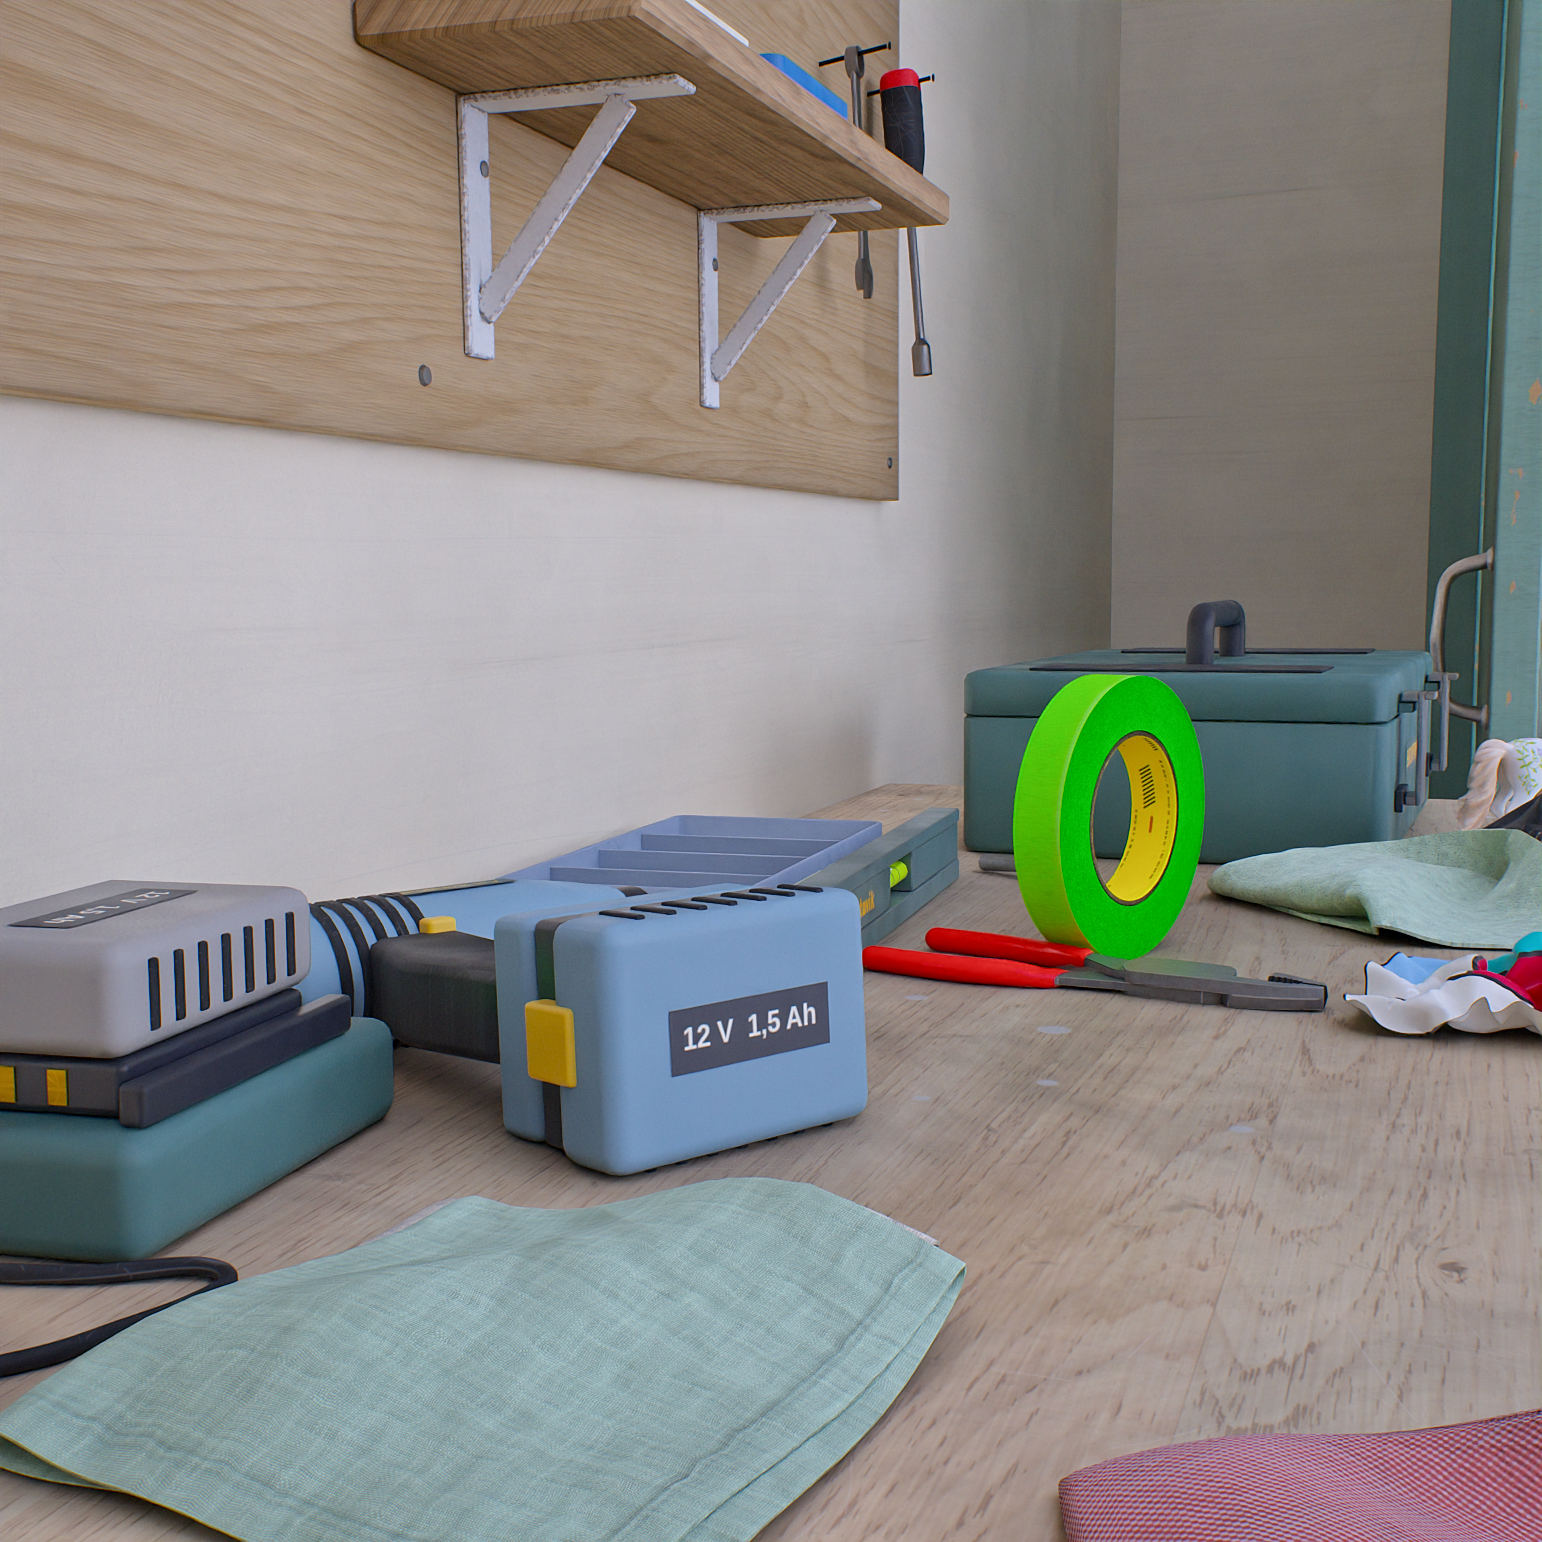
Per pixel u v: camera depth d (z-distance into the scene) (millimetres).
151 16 688
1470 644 2509
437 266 879
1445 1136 611
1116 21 2590
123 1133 506
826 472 1424
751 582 1326
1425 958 807
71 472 677
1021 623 2155
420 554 902
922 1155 594
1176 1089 667
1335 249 2561
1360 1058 708
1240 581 2647
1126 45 2625
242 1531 359
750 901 602
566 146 1000
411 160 855
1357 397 2571
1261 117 2576
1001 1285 486
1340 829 1140
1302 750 1143
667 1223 454
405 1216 543
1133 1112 639
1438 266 2521
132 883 612
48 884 672
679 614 1204
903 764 1708
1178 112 2611
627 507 1124
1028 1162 586
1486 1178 570
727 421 1229
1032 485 2187
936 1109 644
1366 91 2529
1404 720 1228
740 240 1242
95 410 688
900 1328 431
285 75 765
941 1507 372
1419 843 1046
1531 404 1498
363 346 822
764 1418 393
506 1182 572
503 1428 382
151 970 521
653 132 968
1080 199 2399
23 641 657
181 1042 542
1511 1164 583
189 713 742
